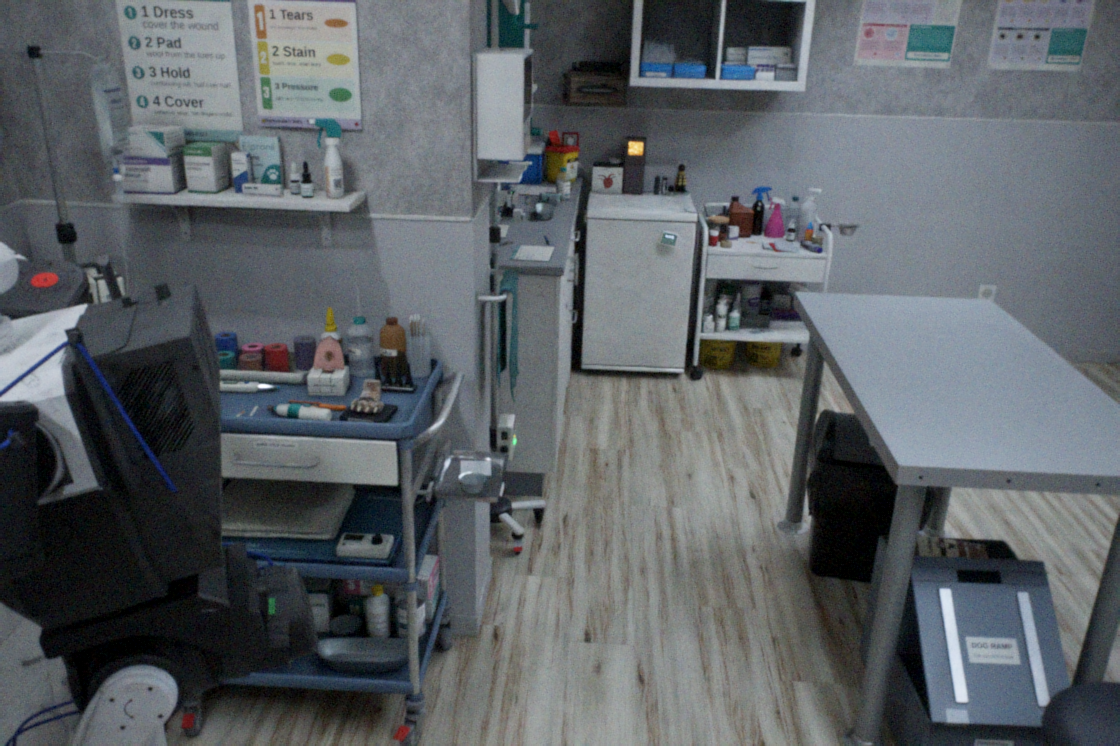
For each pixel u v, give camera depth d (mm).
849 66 4618
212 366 1080
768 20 4562
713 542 3304
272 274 2417
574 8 4592
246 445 2090
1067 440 2154
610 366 4681
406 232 2356
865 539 3031
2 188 2313
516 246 3459
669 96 4718
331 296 2430
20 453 817
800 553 3254
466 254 2368
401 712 2487
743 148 4785
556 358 3366
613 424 4194
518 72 2219
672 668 2678
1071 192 4773
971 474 2013
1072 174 4740
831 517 3028
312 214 2350
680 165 4746
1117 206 4785
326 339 2279
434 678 2613
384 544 2262
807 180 4826
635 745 2399
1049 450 2103
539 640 2778
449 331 2446
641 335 4611
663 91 4711
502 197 4096
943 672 2255
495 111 2255
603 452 3934
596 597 2984
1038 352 2699
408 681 2321
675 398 4485
